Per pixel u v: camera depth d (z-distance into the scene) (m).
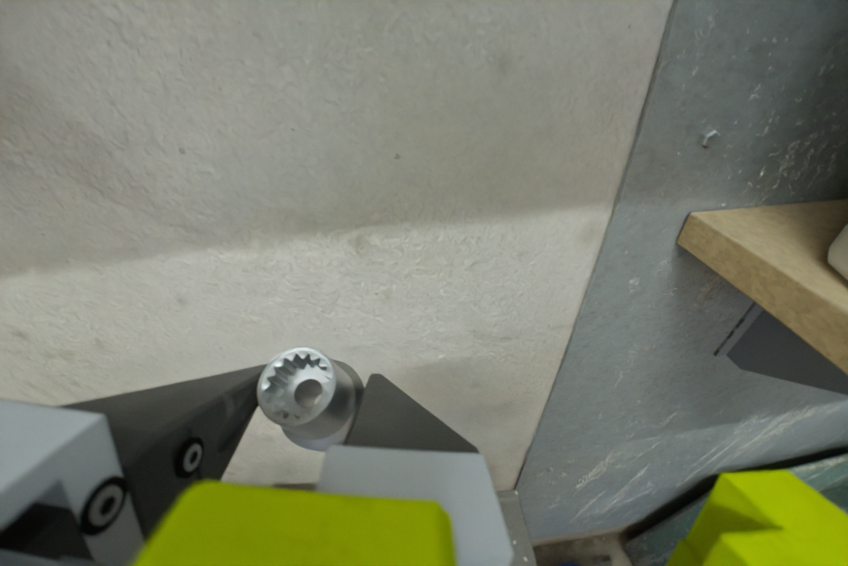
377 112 0.142
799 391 0.351
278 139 0.146
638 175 0.164
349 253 0.189
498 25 0.124
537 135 0.153
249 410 0.089
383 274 0.200
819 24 0.122
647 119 0.146
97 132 0.137
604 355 0.264
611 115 0.149
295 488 0.422
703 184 0.170
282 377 0.089
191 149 0.145
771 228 0.158
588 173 0.167
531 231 0.188
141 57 0.121
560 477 0.450
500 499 0.297
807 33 0.125
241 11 0.115
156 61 0.122
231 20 0.117
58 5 0.107
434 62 0.131
